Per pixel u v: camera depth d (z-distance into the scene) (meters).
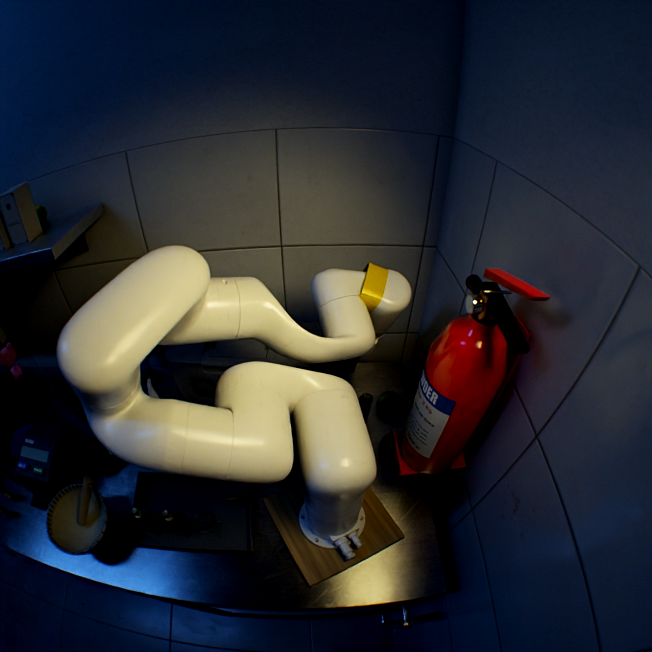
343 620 1.106
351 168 0.602
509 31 0.290
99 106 0.446
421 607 0.757
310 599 0.509
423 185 0.628
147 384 0.773
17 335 0.799
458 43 0.423
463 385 0.406
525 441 0.401
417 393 0.501
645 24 0.097
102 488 0.634
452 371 0.409
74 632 0.851
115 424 0.331
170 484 0.663
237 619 1.082
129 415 0.335
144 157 0.540
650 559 0.158
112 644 0.869
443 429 0.471
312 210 0.658
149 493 0.641
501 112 0.381
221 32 0.396
